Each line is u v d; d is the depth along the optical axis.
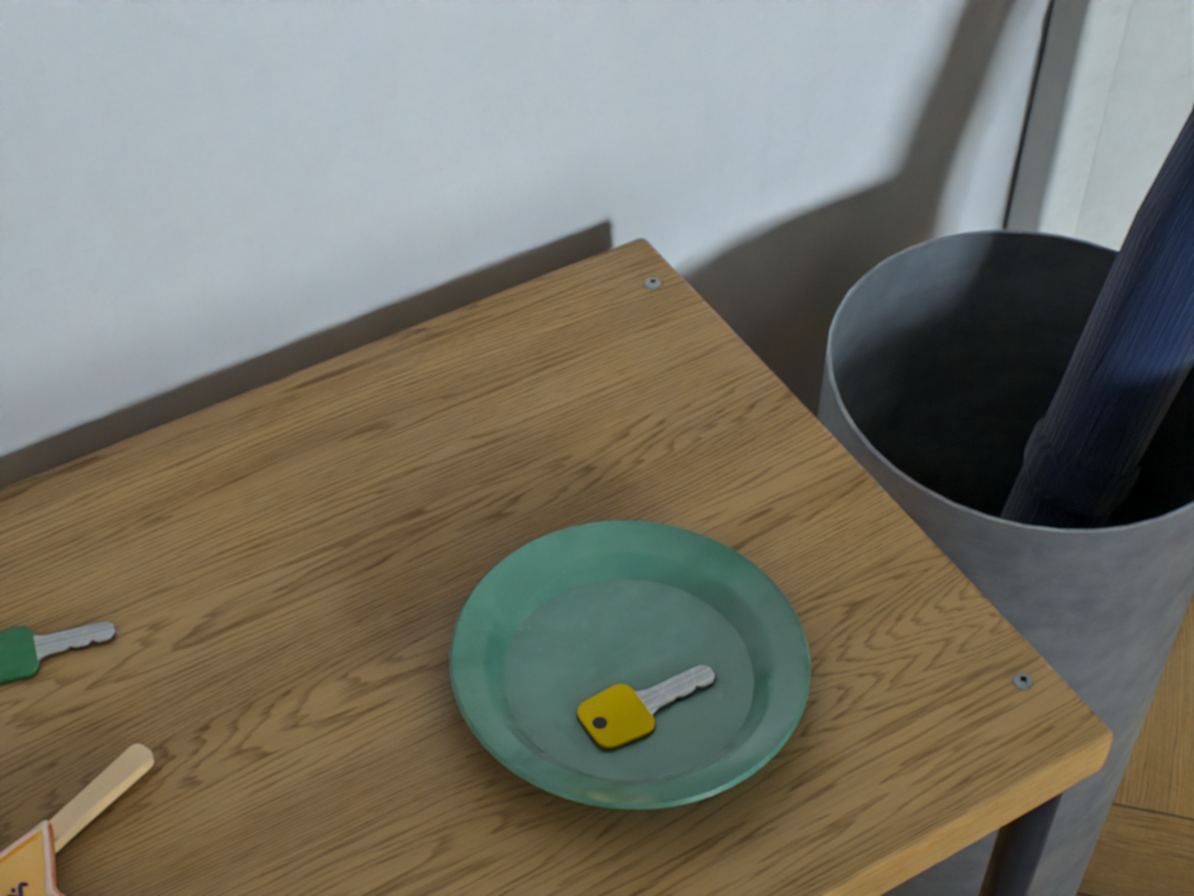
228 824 0.674
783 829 0.677
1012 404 1.016
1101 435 0.914
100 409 0.808
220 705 0.708
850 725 0.707
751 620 0.725
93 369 0.793
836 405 0.864
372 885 0.660
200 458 0.788
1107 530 0.814
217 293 0.803
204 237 0.781
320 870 0.663
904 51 0.935
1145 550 0.831
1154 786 1.281
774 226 0.966
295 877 0.661
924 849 0.677
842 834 0.677
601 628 0.728
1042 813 0.736
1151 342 0.881
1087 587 0.839
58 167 0.723
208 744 0.696
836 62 0.914
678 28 0.847
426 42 0.779
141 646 0.725
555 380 0.822
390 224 0.830
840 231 0.996
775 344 1.027
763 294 0.995
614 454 0.794
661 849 0.671
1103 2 0.946
